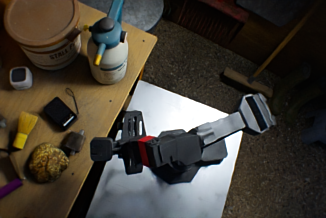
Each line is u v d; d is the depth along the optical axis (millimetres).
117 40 676
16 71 786
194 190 973
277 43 1752
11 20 682
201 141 554
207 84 1925
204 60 1982
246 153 1816
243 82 1845
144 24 1285
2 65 828
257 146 1847
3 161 741
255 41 1832
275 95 1936
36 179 745
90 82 867
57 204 735
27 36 677
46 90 831
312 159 1900
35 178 745
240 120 623
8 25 672
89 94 854
